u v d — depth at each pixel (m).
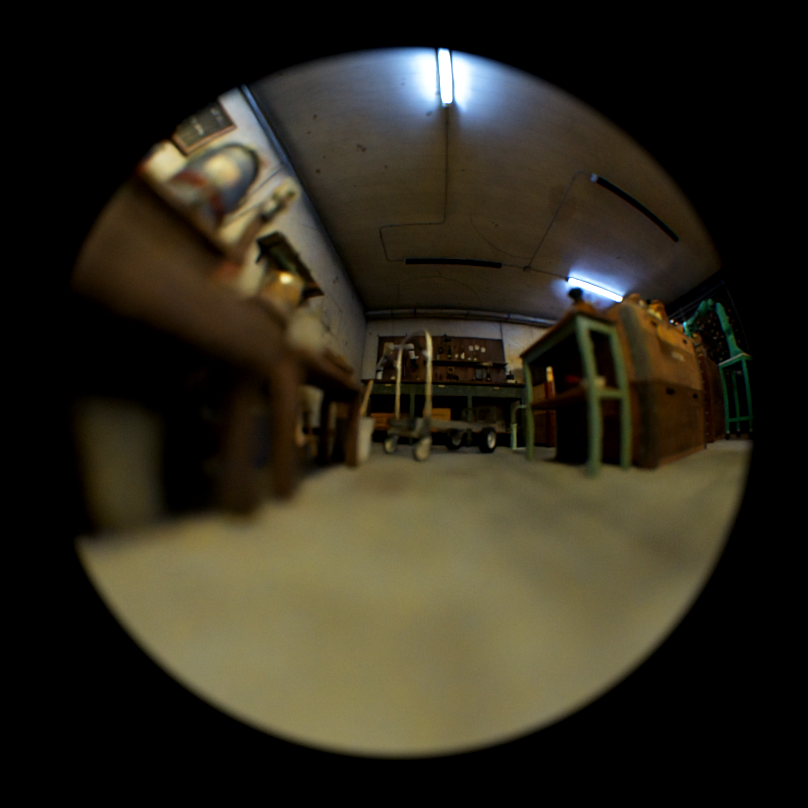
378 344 3.217
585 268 1.443
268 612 0.096
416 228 1.549
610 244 0.924
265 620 0.085
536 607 0.106
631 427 0.538
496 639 0.081
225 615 0.068
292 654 0.059
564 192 0.688
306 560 0.202
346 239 1.691
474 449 1.999
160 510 0.131
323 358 0.523
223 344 0.208
